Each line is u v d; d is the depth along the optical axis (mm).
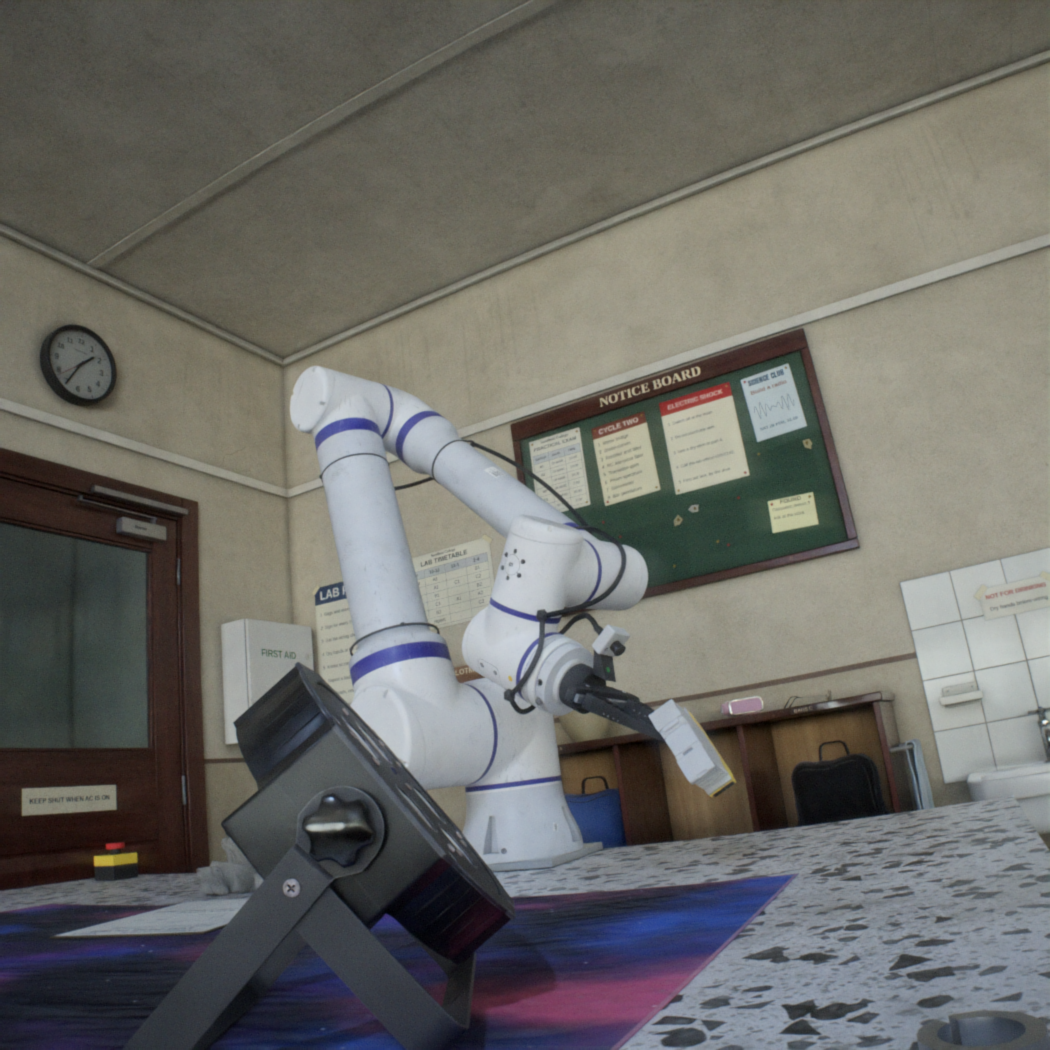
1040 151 2548
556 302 3347
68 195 2716
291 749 452
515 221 3235
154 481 3174
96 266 3103
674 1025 415
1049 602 2280
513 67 2485
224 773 3097
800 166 2960
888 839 957
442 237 3274
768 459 2782
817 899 684
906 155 2772
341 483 1413
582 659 1107
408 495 3494
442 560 3340
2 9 2000
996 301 2532
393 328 3741
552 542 1119
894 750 2123
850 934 544
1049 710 2158
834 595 2597
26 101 2303
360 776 437
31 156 2514
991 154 2627
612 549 1238
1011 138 2603
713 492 2851
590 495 3074
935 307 2624
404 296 3641
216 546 3374
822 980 451
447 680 1269
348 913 406
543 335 3343
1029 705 2250
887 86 2701
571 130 2784
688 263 3099
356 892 418
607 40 2421
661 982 501
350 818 408
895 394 2633
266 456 3775
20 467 2660
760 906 693
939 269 2626
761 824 2242
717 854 1098
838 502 2639
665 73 2573
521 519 1141
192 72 2321
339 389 1477
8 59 2151
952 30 2471
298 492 3782
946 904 575
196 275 3275
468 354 3503
